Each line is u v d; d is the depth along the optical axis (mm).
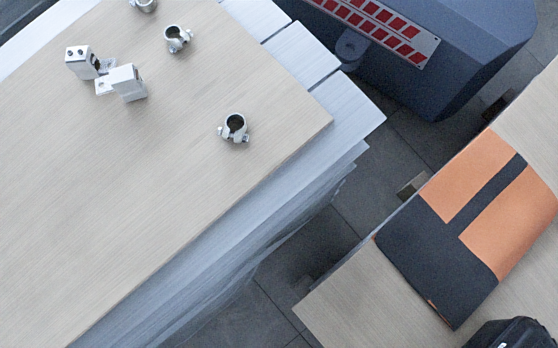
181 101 827
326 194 1416
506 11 1304
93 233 767
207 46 856
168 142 807
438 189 1119
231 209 795
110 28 872
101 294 740
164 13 878
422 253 1076
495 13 1301
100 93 753
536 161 1141
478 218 1095
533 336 796
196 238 782
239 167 795
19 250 758
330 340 1035
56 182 790
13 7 955
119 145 807
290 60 867
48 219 773
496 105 1842
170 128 814
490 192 1108
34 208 778
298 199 997
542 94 1192
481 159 1126
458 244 1079
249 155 800
